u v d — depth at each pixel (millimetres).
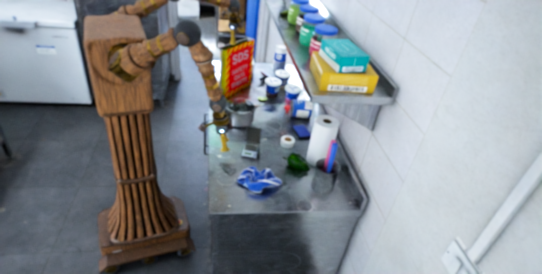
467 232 919
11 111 3371
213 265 1642
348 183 1616
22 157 2868
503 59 813
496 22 835
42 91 3390
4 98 3389
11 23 2944
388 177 1323
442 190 1018
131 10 1659
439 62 1036
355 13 1632
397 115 1264
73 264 2145
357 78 1237
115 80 1477
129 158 1765
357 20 1609
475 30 899
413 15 1170
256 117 2017
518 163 772
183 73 4385
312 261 1717
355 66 1227
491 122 845
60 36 3105
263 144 1813
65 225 2371
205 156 3113
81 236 2313
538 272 726
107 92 1484
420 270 1119
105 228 2141
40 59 3206
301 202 1502
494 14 841
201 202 2666
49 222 2378
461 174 942
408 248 1186
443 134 1016
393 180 1287
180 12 5981
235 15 1815
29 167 2783
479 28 886
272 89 2166
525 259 754
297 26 1716
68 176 2746
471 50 911
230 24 1866
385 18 1355
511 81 791
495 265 831
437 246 1038
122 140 1716
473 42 905
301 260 1701
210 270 2207
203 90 4082
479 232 879
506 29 807
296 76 2514
